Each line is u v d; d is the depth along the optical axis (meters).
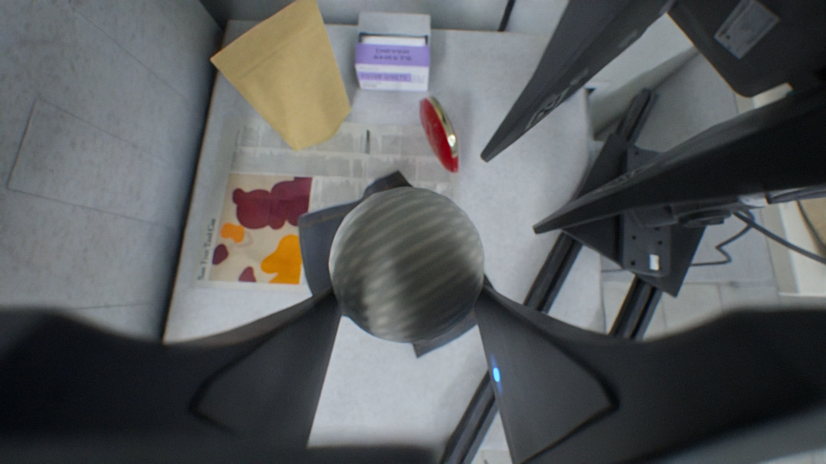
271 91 0.366
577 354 0.062
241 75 0.324
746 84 0.092
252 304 0.442
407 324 0.106
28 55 0.290
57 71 0.314
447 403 0.421
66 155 0.324
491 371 0.118
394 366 0.429
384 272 0.101
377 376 0.426
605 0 0.065
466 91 0.528
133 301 0.410
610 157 0.468
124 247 0.394
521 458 0.090
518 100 0.093
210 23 0.542
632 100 0.523
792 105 0.060
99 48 0.355
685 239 0.443
